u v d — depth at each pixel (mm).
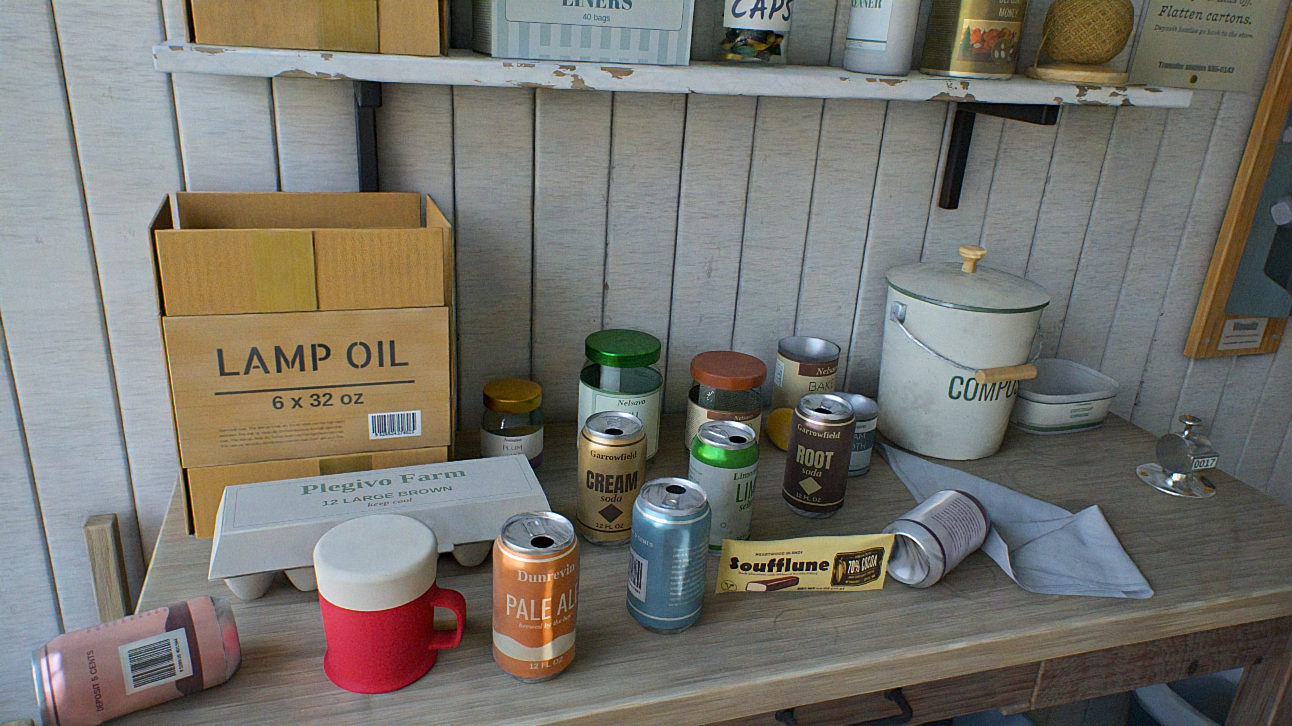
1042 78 1041
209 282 780
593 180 1050
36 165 877
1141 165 1288
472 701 683
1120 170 1280
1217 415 1529
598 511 867
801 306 1200
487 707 678
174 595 781
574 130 1022
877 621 805
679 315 1148
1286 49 1270
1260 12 1252
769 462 1078
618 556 874
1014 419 1211
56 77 856
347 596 652
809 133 1112
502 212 1031
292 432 850
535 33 838
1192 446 1057
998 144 1203
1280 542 980
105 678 620
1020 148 1216
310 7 754
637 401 976
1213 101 1287
